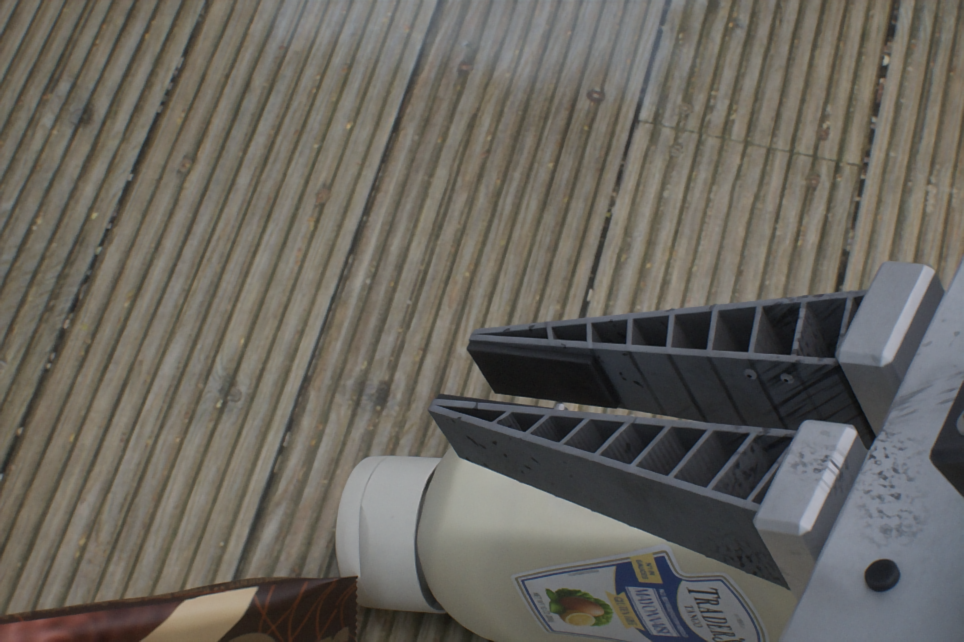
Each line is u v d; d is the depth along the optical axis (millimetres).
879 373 486
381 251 804
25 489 742
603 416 514
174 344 777
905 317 489
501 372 550
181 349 776
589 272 803
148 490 744
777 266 808
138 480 746
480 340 548
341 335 783
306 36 860
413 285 796
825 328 513
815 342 510
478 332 550
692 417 532
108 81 843
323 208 813
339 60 854
